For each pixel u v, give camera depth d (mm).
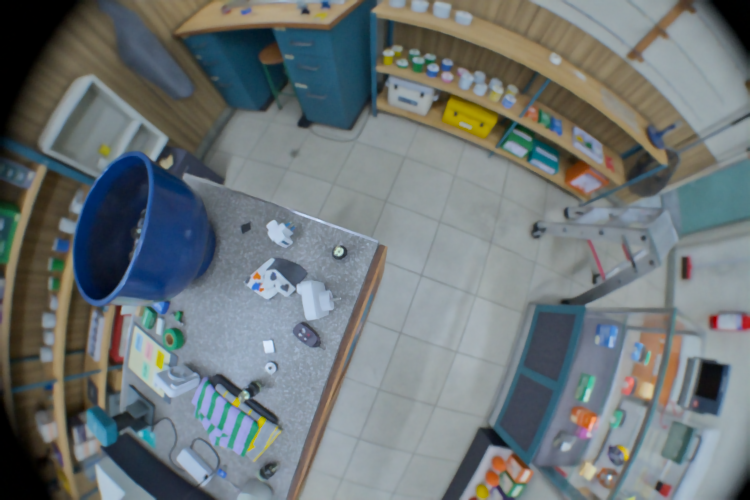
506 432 1035
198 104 1121
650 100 658
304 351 405
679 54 352
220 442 350
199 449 350
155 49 548
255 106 1344
